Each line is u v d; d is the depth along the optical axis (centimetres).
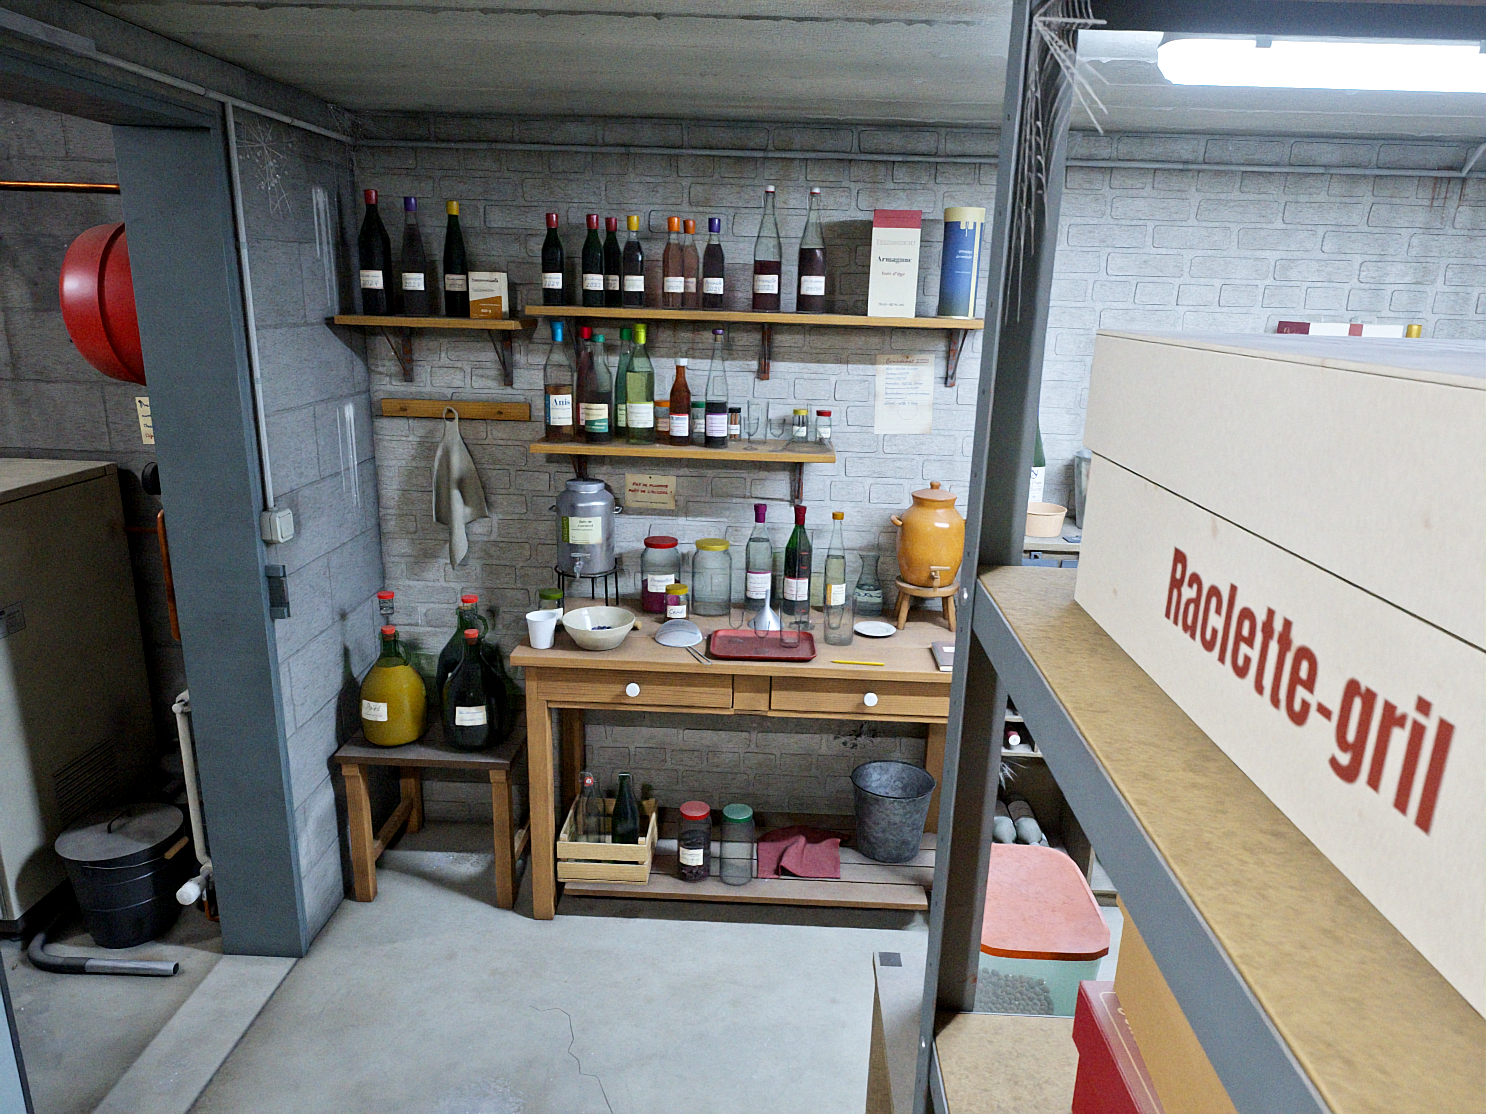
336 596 266.7
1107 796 34.9
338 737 271.2
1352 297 268.5
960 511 288.0
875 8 152.5
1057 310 271.7
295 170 236.1
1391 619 27.5
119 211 266.1
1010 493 61.0
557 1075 219.1
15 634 246.7
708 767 313.1
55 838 263.2
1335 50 145.6
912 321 248.4
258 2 160.2
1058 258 268.2
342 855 276.6
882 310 252.0
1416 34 53.3
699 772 313.2
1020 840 290.0
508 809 268.1
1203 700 38.9
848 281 271.3
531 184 267.0
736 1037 231.9
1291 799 32.3
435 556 296.4
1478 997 23.8
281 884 248.1
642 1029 233.4
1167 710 40.8
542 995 243.5
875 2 149.4
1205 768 35.8
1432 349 38.4
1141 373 45.3
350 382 270.4
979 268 269.4
